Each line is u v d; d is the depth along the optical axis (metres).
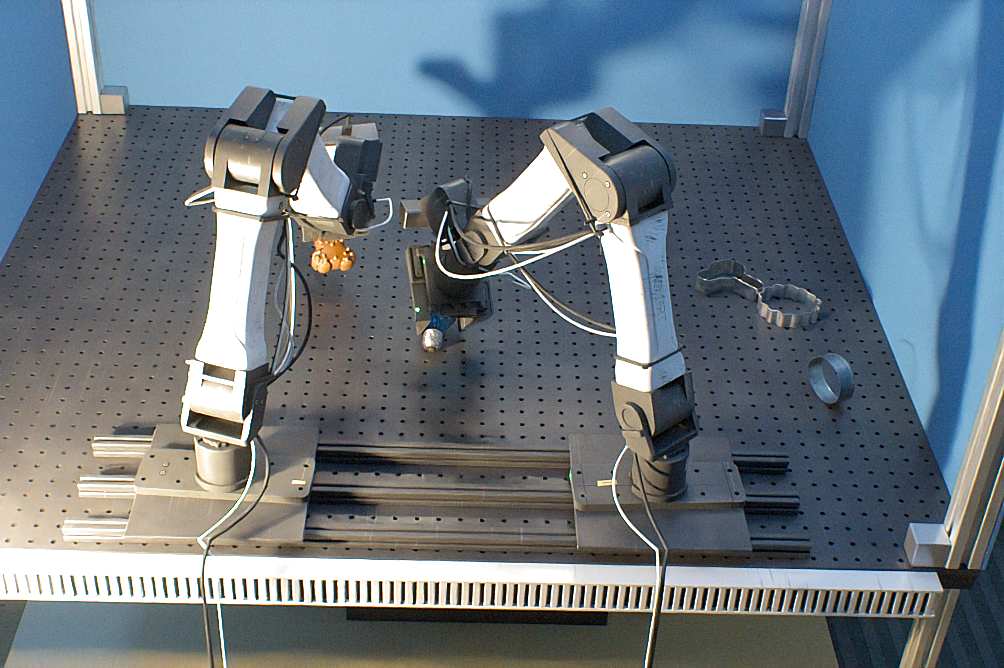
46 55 2.213
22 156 2.106
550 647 2.131
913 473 1.732
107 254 2.050
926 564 1.594
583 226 2.177
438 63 2.404
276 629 2.135
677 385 1.577
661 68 2.416
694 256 2.120
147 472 1.614
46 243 2.067
